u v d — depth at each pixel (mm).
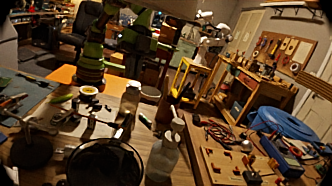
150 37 394
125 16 4010
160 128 479
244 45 3369
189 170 368
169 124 514
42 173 245
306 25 1891
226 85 3002
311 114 1626
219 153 442
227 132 577
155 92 1890
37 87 447
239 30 3776
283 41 2252
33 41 2665
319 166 538
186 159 398
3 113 226
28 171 236
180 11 165
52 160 275
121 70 819
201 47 2222
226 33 2164
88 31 675
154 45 401
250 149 479
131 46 368
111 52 3927
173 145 287
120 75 1862
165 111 484
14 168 163
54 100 412
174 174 345
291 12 2195
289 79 2044
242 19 3743
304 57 1842
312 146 682
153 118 515
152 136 435
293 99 1914
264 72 2104
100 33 693
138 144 392
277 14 2505
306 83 178
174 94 2464
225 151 447
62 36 2020
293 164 452
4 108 229
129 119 434
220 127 601
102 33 693
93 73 738
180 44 3999
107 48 4151
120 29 3839
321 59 1613
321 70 1585
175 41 761
